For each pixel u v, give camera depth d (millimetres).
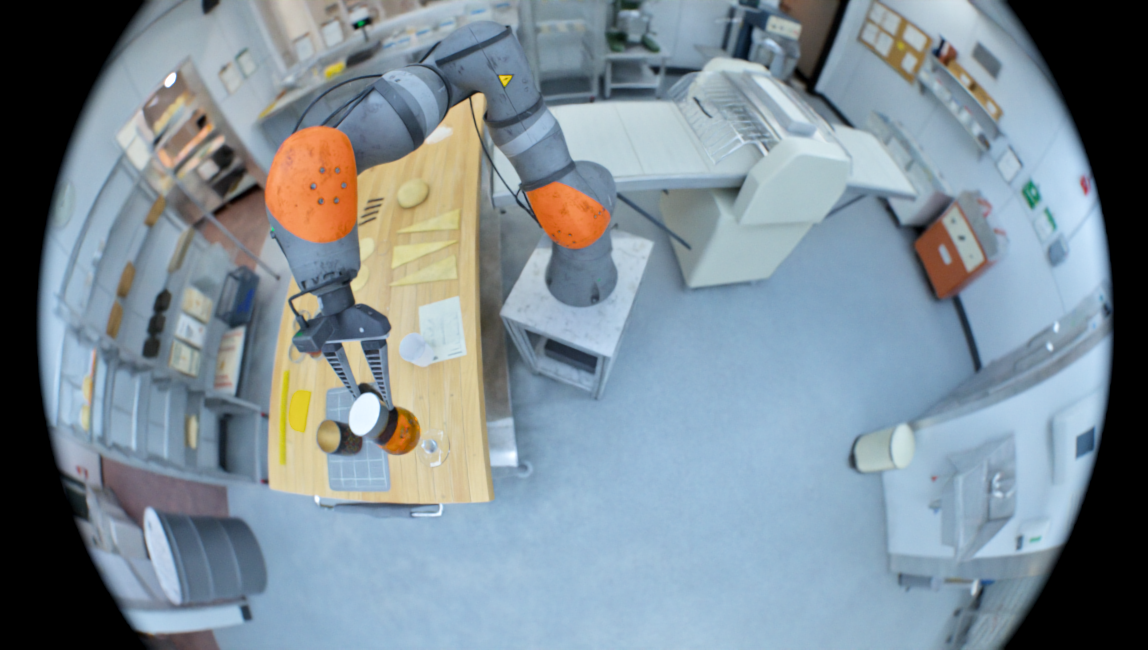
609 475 1541
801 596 1171
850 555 1224
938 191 1552
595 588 1308
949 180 1604
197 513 1211
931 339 1739
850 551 1235
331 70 1810
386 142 388
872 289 1924
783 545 1324
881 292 1914
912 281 1958
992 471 531
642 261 1140
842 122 2898
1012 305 1062
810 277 1962
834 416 1588
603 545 1400
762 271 1722
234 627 804
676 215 1762
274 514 1359
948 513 618
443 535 1413
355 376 829
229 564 872
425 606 1236
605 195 725
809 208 1142
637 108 1278
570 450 1594
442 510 762
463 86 497
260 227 2349
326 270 327
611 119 1239
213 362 1546
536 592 1301
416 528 1420
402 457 745
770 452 1541
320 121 2656
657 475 1532
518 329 1187
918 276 1980
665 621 1209
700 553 1356
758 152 1173
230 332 1632
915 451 1144
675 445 1588
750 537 1366
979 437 680
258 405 1652
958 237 1368
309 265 313
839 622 1026
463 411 794
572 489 1517
